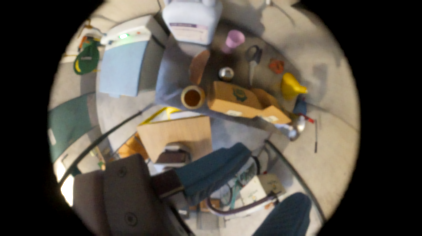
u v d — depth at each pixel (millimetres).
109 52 256
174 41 307
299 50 181
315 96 433
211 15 126
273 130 528
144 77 435
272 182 827
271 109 268
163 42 446
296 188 603
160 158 504
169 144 578
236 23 257
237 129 1467
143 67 383
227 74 349
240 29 277
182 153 539
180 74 383
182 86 407
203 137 589
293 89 343
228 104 254
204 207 2252
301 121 349
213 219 2124
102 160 1247
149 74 477
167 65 359
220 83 291
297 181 647
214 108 294
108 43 190
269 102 290
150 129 554
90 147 337
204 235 1460
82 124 695
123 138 1483
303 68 284
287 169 926
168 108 1135
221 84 286
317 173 370
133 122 1347
